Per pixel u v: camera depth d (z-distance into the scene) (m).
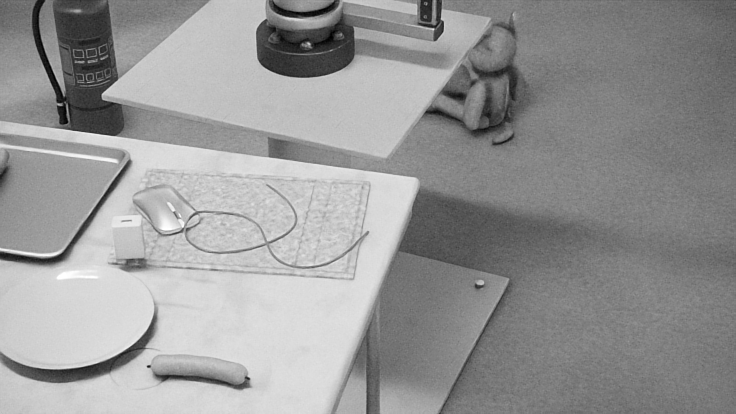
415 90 2.198
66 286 1.681
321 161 2.348
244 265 1.723
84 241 1.776
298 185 1.876
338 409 2.471
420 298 2.740
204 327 1.628
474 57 3.189
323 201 1.843
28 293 1.665
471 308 2.713
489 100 3.238
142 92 2.197
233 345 1.600
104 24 3.131
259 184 1.879
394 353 2.600
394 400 2.490
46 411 1.509
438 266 2.829
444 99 3.334
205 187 1.873
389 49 2.317
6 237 1.782
